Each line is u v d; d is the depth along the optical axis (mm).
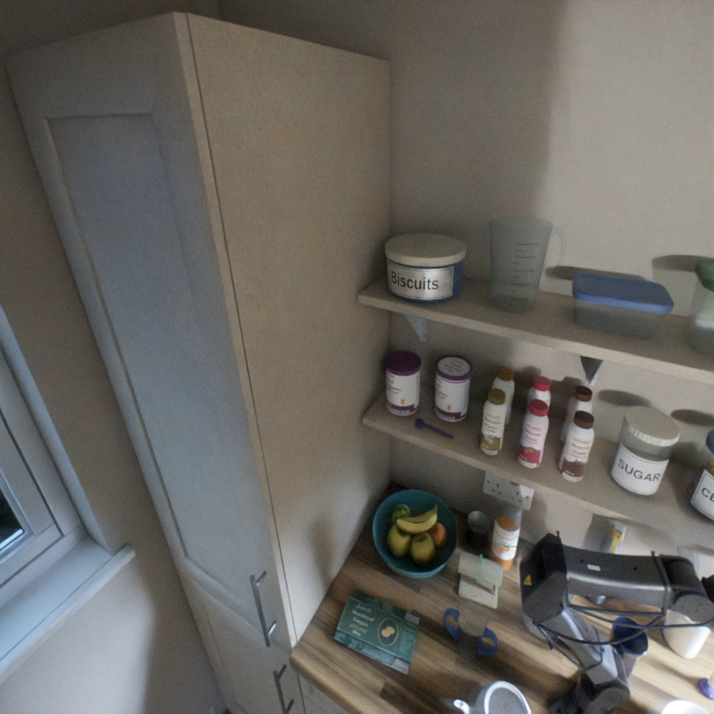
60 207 724
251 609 999
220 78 502
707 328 735
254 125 566
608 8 672
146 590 1173
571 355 925
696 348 673
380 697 879
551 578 683
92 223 701
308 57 641
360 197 871
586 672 776
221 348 630
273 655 1045
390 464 1376
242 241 586
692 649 912
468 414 1046
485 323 770
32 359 811
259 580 849
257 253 618
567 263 856
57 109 614
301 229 706
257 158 583
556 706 851
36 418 922
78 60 545
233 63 515
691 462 879
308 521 919
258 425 696
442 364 1014
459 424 1013
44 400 844
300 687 1042
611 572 677
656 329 734
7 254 744
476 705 822
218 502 872
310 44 640
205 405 738
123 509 1059
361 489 1177
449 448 941
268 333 676
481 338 1026
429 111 881
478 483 1213
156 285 670
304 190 694
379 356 1122
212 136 507
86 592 973
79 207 703
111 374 890
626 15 664
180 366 731
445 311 814
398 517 1175
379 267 1020
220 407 700
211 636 1274
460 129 863
